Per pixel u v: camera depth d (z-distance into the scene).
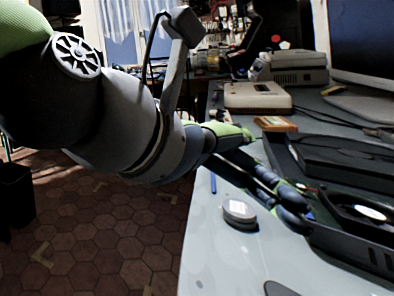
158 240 1.157
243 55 1.347
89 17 3.466
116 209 1.502
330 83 0.843
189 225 0.311
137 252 1.104
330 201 0.293
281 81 0.888
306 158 0.350
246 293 0.218
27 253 1.200
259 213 0.306
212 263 0.248
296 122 0.563
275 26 1.219
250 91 0.721
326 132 0.493
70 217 1.488
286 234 0.271
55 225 1.422
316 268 0.236
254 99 0.663
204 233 0.291
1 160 1.746
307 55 0.828
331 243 0.241
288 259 0.244
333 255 0.242
